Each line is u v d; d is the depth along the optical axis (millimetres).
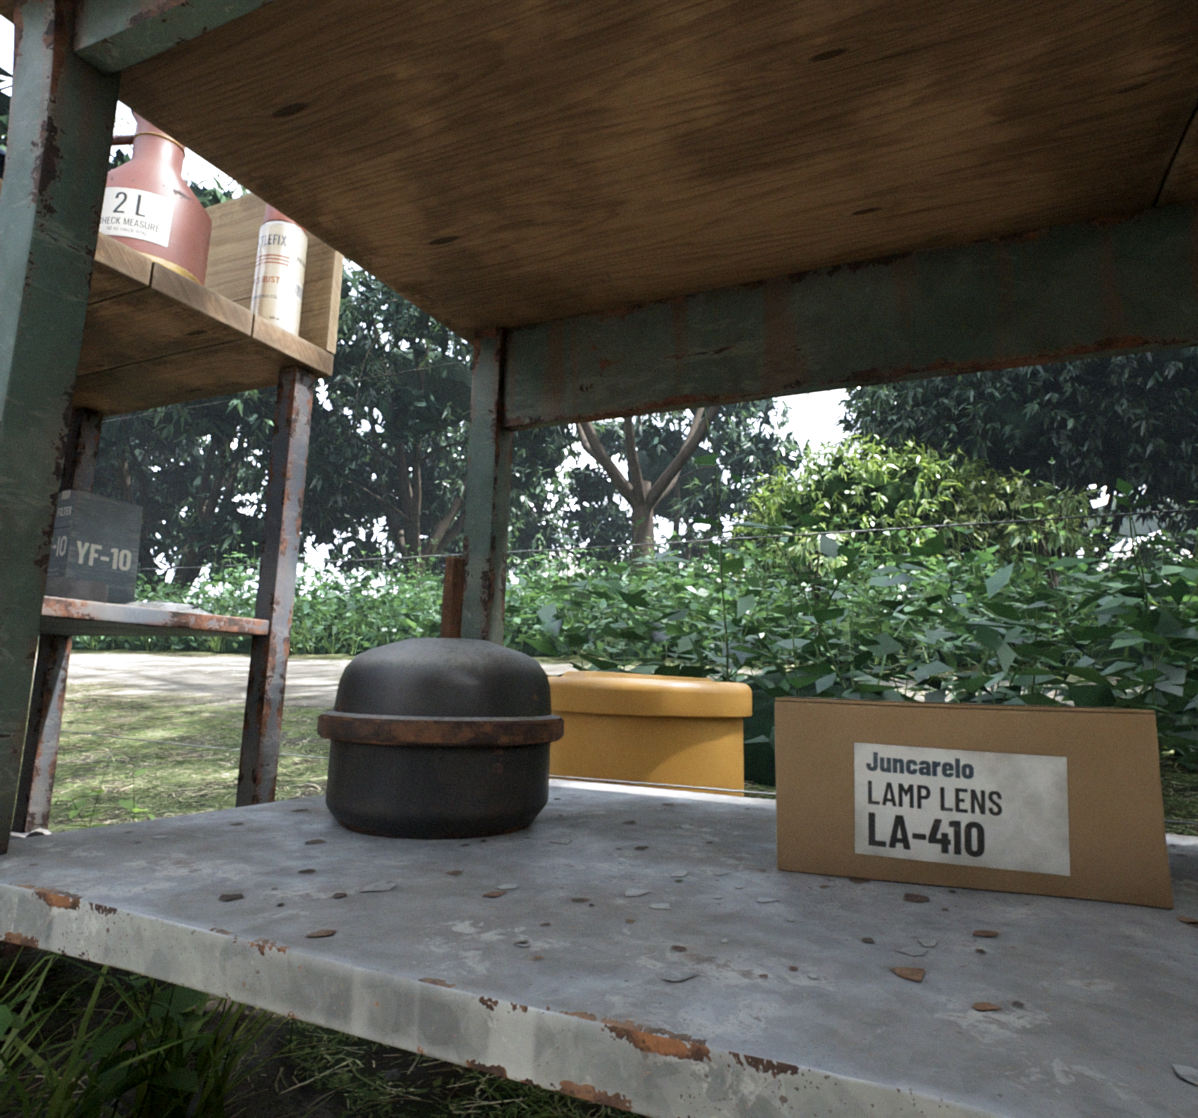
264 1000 312
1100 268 707
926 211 716
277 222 1119
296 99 598
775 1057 232
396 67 565
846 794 469
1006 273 741
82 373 1169
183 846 487
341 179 696
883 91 573
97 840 493
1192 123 602
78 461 1306
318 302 1172
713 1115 235
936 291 765
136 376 1176
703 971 302
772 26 519
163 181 948
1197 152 631
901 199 700
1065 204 697
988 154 636
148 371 1155
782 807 479
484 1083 775
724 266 820
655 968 304
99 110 521
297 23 527
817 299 814
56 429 487
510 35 534
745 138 629
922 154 640
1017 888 433
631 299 895
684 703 1151
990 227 737
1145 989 298
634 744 1149
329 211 745
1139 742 425
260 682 1047
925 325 764
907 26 515
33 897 380
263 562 1081
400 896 393
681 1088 240
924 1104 213
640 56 549
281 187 709
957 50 533
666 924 361
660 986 286
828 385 798
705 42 535
